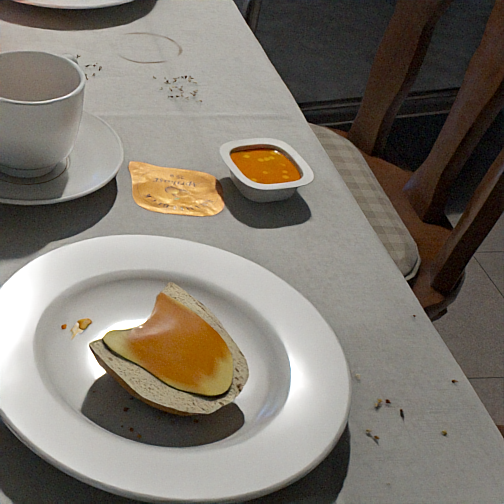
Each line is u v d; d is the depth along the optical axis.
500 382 1.538
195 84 0.793
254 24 1.616
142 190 0.661
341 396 0.479
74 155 0.679
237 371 0.484
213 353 0.489
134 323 0.538
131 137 0.720
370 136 1.251
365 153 1.261
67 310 0.540
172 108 0.758
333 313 0.561
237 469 0.442
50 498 0.448
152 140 0.717
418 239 1.107
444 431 0.486
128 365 0.478
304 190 0.667
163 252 0.575
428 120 2.236
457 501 0.452
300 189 0.668
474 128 1.068
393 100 1.213
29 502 0.446
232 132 0.730
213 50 0.847
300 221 0.636
